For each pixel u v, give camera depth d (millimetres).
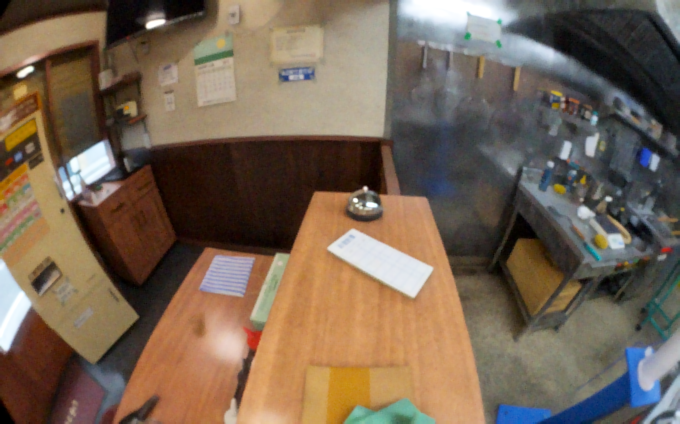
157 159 1447
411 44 1010
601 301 1229
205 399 331
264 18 955
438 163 1356
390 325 303
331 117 1259
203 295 572
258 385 219
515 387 898
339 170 1430
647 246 852
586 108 874
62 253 574
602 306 1183
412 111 1207
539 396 795
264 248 1825
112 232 1084
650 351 192
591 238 809
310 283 365
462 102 1133
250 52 1062
